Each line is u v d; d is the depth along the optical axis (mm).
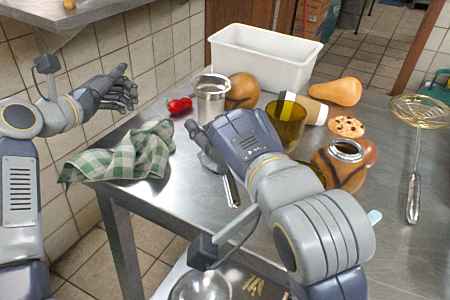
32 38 1015
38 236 463
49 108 539
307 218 267
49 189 1268
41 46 1027
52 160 1232
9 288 445
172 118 718
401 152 676
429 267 476
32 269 449
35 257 451
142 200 537
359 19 3734
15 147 484
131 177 559
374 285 448
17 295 446
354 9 3772
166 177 577
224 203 539
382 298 435
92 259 1448
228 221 512
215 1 2984
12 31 960
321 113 695
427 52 2352
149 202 533
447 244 509
